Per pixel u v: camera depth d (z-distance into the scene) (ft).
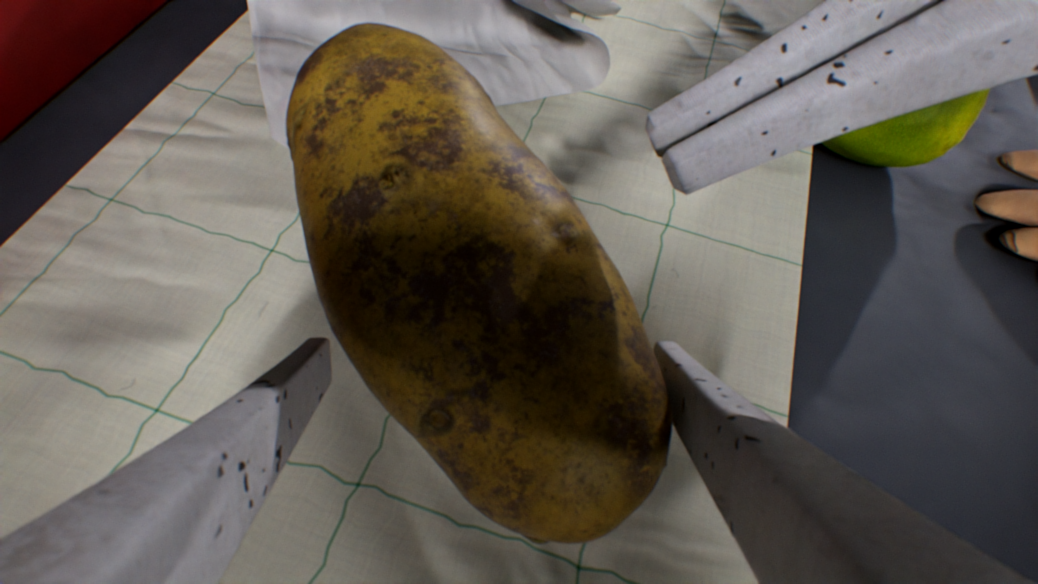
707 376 0.309
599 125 0.820
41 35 0.737
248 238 0.678
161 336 0.605
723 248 0.717
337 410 0.576
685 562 0.523
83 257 0.650
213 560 0.214
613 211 0.737
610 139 0.806
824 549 0.179
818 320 0.673
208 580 0.210
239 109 0.790
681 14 0.979
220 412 0.254
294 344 0.611
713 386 0.295
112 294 0.627
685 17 0.975
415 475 0.548
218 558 0.218
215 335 0.610
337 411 0.575
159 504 0.186
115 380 0.577
